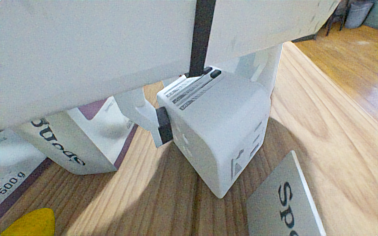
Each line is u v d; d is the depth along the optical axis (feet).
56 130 0.320
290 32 0.264
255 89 0.261
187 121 0.242
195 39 0.182
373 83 4.380
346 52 5.817
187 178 0.355
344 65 5.278
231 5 0.188
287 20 0.244
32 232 0.204
